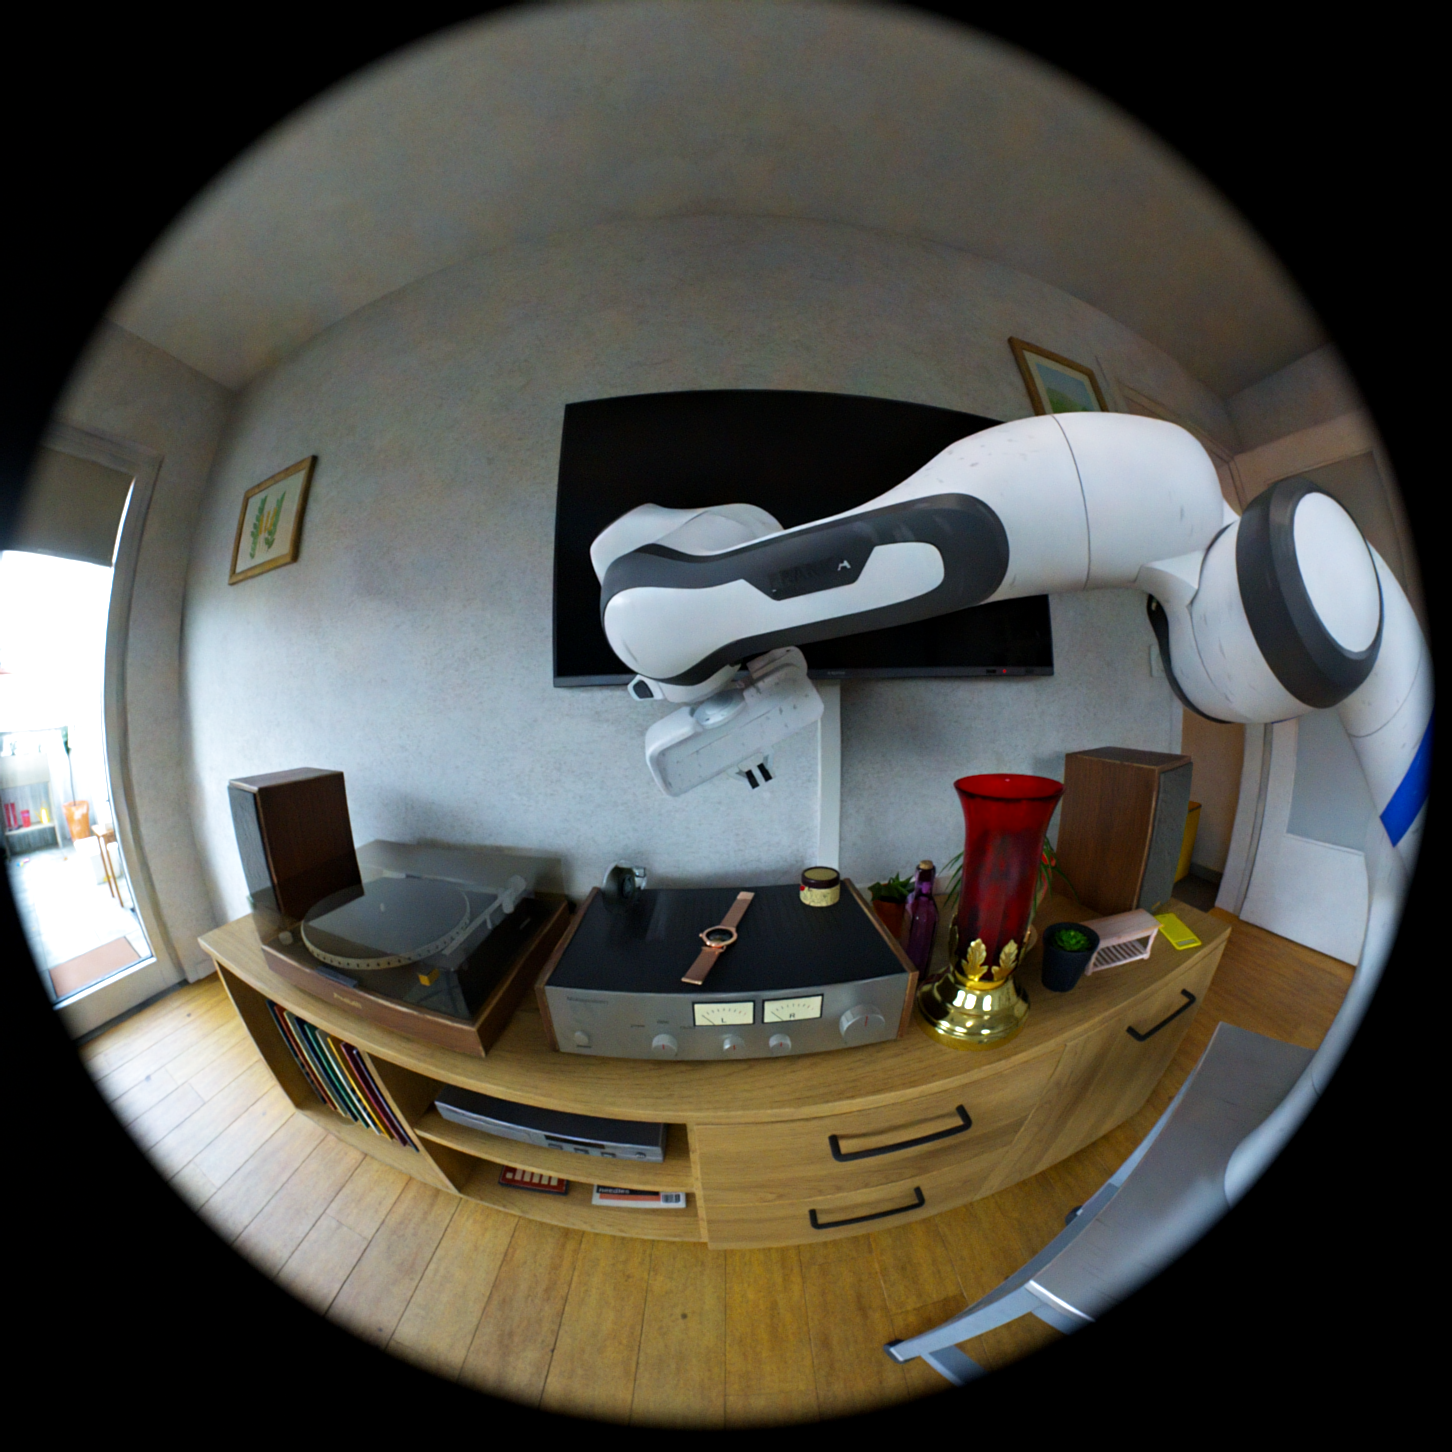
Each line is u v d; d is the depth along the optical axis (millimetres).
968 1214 339
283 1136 305
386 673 787
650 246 750
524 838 790
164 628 716
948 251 733
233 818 481
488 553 777
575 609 715
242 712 799
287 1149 275
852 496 702
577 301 759
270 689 795
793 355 757
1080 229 419
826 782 761
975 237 657
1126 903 469
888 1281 234
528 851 790
